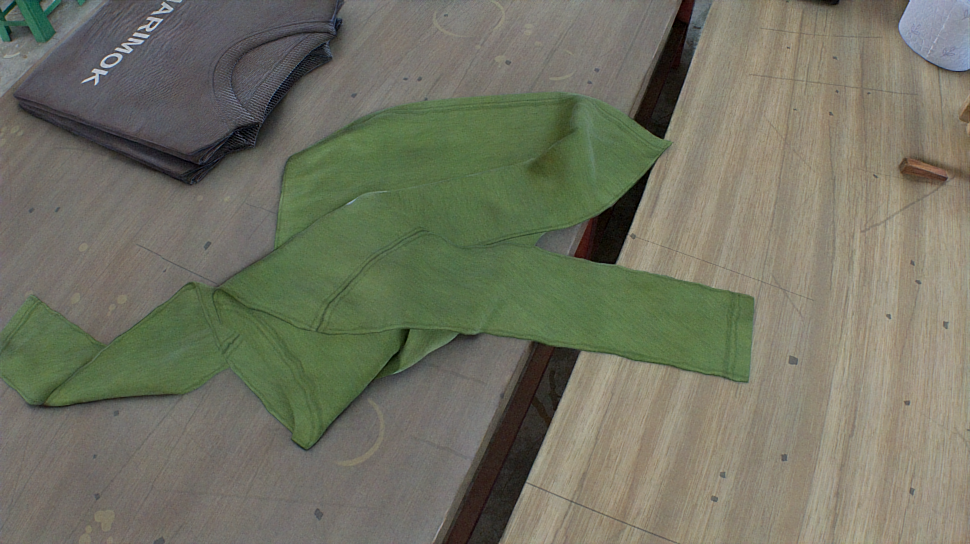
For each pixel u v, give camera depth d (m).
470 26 0.709
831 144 0.595
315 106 0.648
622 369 0.478
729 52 0.673
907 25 0.678
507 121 0.620
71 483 0.439
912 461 0.422
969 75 0.657
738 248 0.532
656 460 0.439
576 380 0.475
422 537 0.417
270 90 0.623
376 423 0.463
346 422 0.464
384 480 0.440
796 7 0.723
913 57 0.673
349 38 0.708
